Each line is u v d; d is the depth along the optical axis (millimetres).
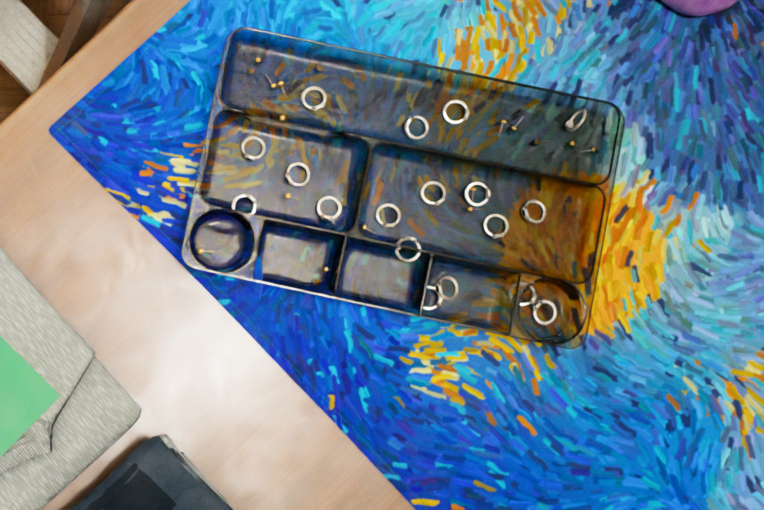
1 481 985
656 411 989
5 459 980
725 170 1005
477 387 993
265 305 1002
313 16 1023
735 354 992
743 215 1002
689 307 996
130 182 1014
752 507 981
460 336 997
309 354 998
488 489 986
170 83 1020
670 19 1018
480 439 989
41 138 1019
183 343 1002
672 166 1007
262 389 997
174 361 1000
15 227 1013
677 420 988
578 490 984
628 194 1005
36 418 981
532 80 1015
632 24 1018
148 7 1028
